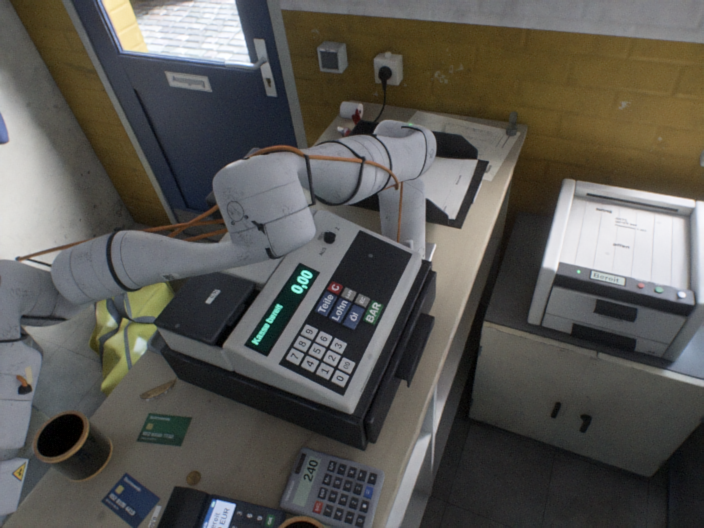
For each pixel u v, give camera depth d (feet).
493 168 4.301
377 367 2.665
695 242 3.957
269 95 5.731
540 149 4.855
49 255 7.706
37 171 7.209
